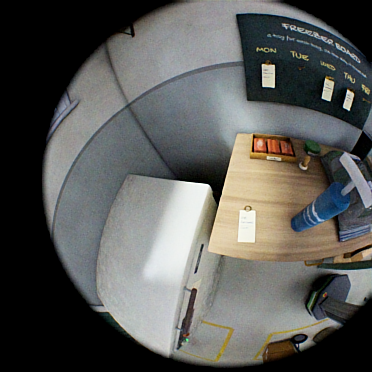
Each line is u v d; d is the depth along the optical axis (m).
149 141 0.745
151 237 0.298
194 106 0.476
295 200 0.315
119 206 0.393
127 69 0.223
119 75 0.233
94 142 0.288
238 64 0.274
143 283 0.194
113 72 0.188
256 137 0.503
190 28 0.119
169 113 0.522
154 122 0.585
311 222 0.181
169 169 1.054
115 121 0.398
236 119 0.506
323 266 0.569
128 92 0.365
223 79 0.342
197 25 0.109
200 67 0.299
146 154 0.740
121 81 0.278
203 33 0.151
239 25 0.109
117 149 0.472
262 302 0.589
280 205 0.316
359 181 0.072
